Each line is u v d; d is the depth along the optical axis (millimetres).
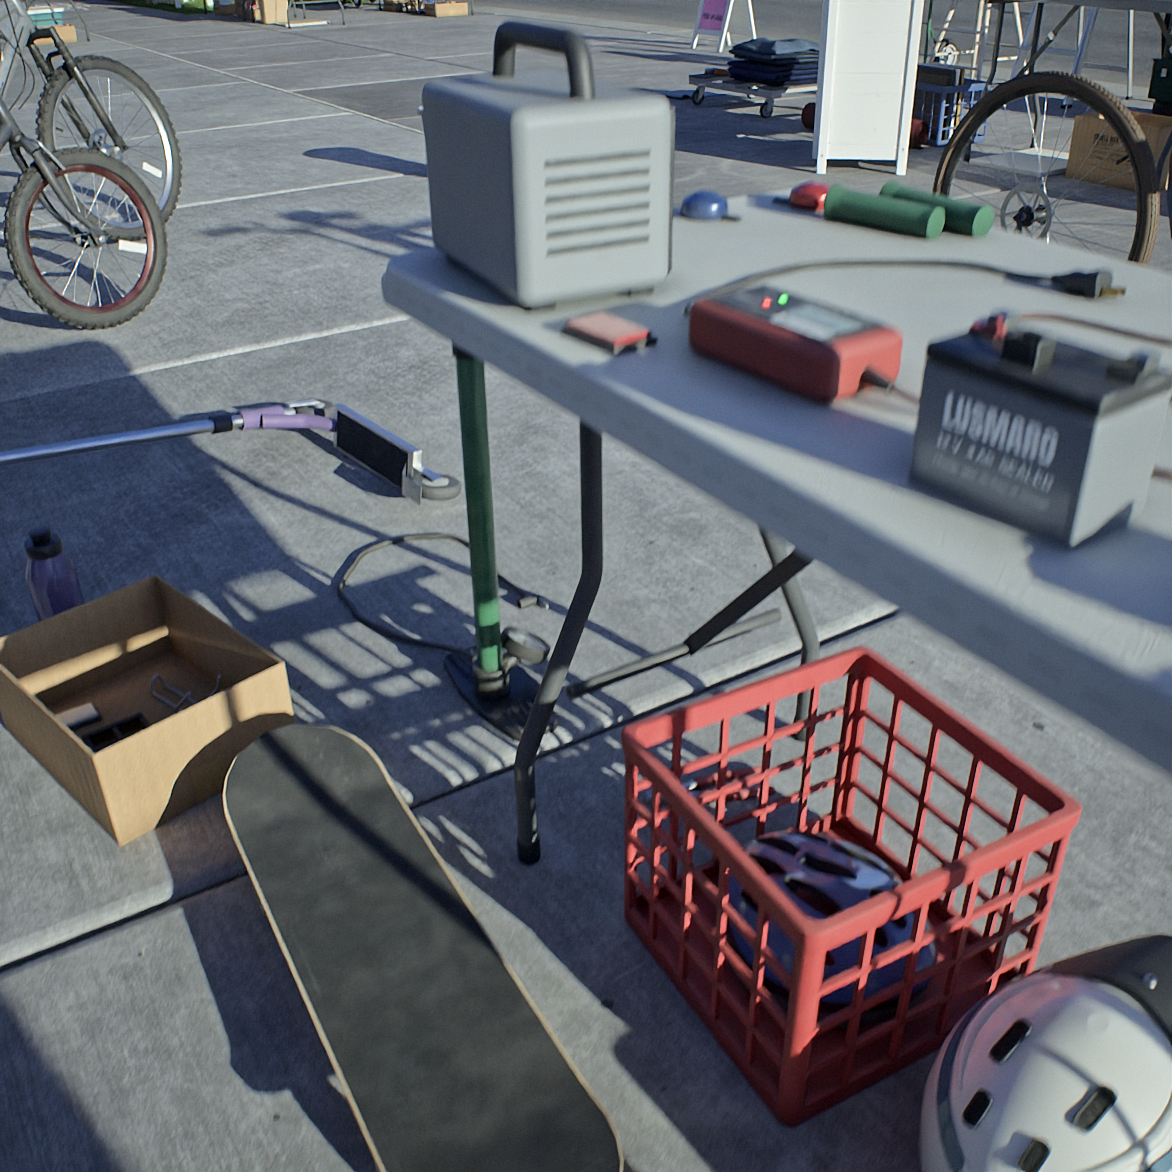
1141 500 640
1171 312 968
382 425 2693
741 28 9504
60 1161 1112
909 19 4746
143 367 3073
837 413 784
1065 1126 907
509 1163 1005
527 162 912
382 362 3063
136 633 1814
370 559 2144
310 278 3772
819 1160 1105
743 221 1255
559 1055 1111
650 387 831
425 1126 1046
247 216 4564
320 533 2236
